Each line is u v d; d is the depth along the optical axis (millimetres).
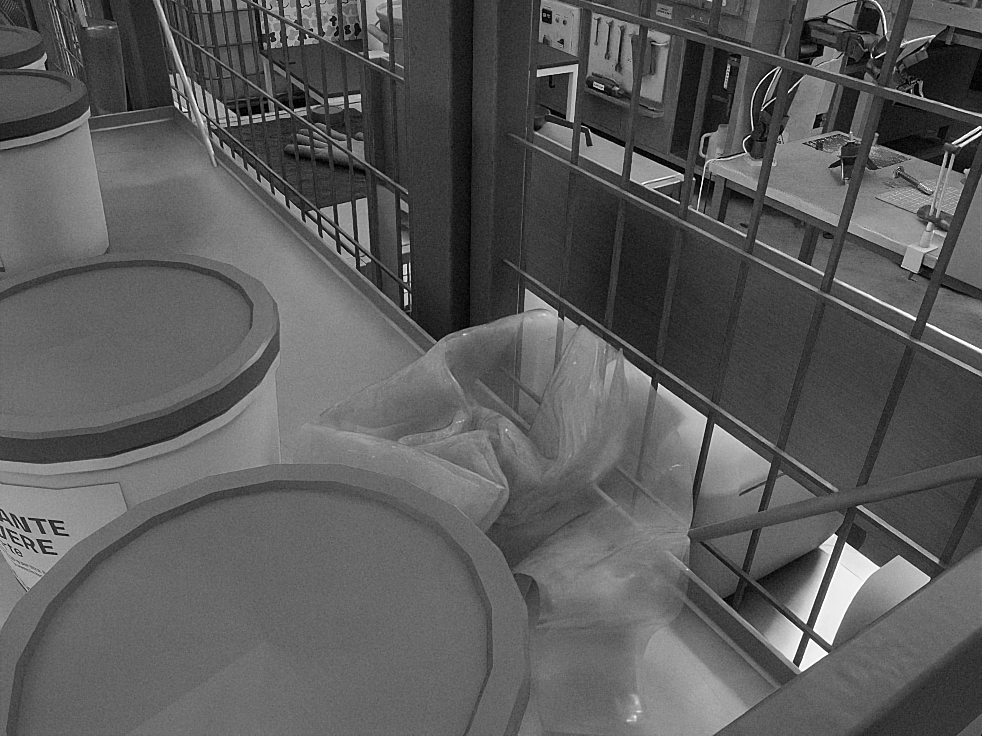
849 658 87
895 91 349
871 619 597
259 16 4171
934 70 5131
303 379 651
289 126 1653
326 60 4129
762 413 621
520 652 265
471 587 290
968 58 5281
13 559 417
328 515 317
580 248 748
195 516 314
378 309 741
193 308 440
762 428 625
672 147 4825
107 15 1508
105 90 1395
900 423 524
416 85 629
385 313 732
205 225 876
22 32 912
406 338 704
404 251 1217
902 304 3804
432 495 323
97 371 391
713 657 449
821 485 446
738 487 727
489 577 290
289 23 865
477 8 560
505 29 553
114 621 274
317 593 286
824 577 468
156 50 1107
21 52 849
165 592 284
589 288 754
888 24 3765
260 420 428
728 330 474
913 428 517
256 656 264
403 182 1004
